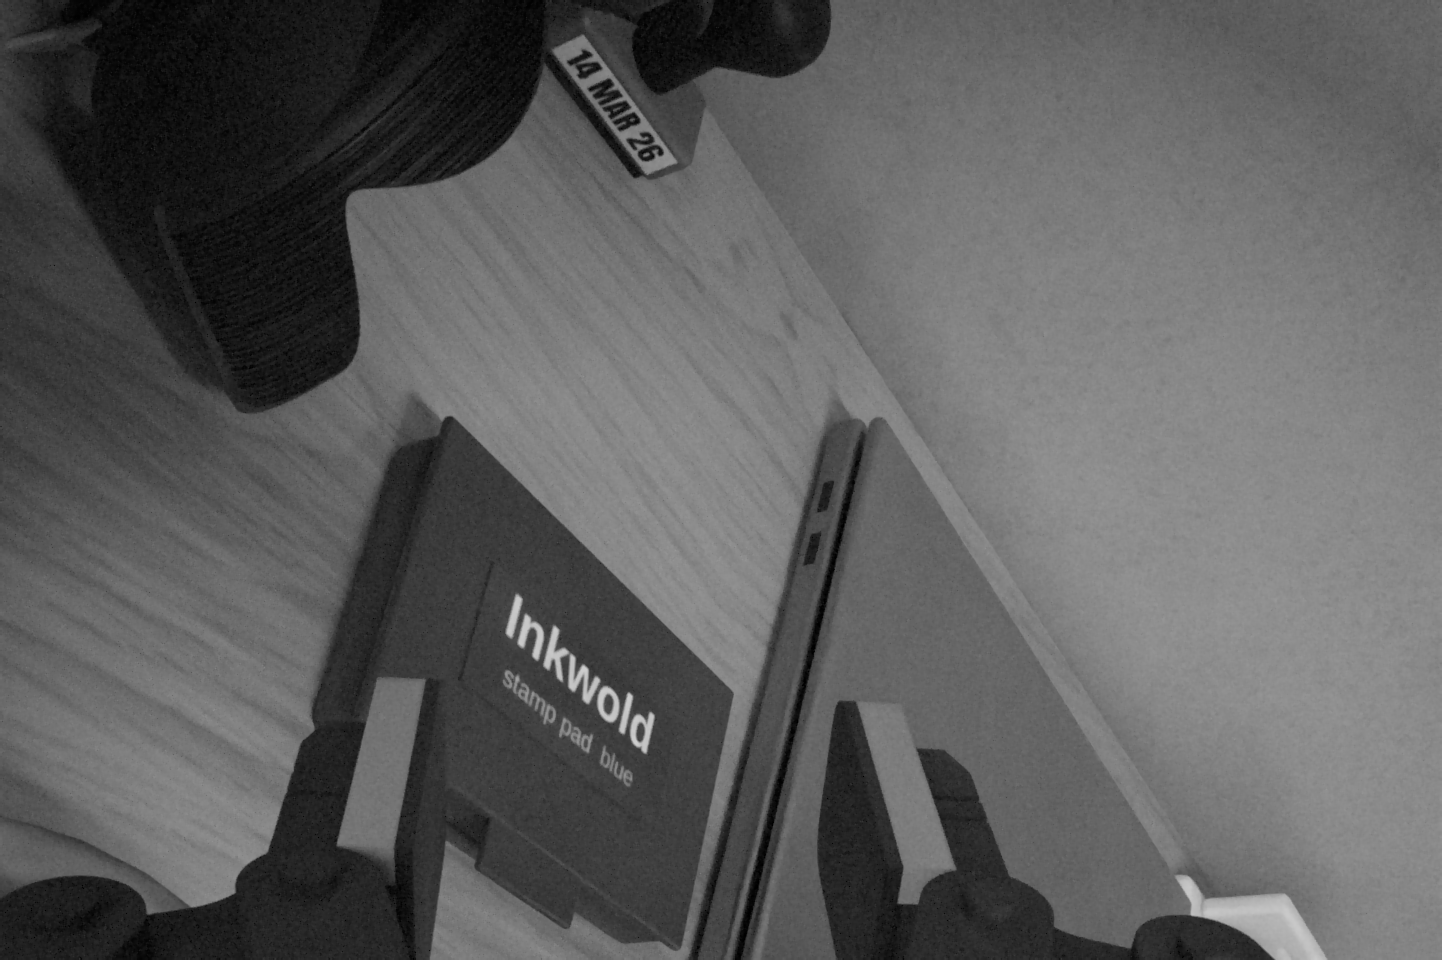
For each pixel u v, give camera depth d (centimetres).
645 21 29.4
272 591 31.4
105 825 28.0
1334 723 70.6
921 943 13.8
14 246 27.1
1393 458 55.7
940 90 46.1
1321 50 42.9
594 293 40.6
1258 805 78.0
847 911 16.9
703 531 44.2
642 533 41.8
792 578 48.1
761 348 47.3
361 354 33.7
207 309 29.3
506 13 30.7
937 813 15.8
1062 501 60.9
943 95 46.3
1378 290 49.5
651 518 42.2
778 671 45.9
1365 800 75.8
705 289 44.9
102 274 28.5
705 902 43.4
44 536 27.3
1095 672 70.6
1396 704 68.5
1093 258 50.4
